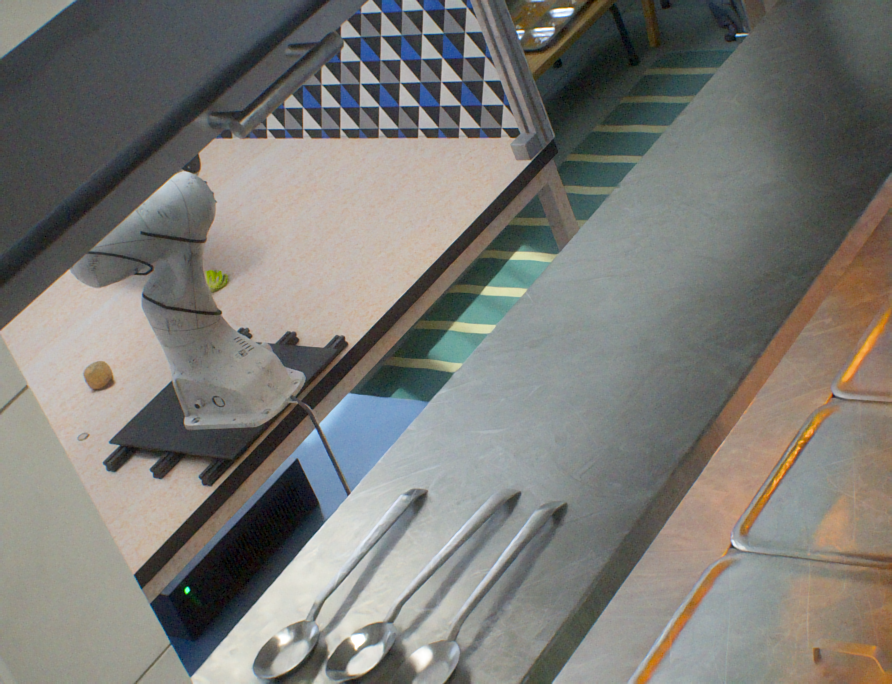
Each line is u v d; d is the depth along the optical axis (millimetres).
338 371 3502
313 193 4091
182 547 3261
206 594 4199
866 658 2481
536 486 2130
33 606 1790
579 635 1949
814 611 2582
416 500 2184
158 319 3351
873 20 2753
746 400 2172
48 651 1806
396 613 2007
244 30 2081
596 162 5833
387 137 4186
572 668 2656
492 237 3818
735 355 2204
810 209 2402
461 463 2213
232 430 3377
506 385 2312
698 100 2735
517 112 3881
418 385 5160
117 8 1947
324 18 2289
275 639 2047
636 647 2647
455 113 4034
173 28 2004
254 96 2208
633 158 5778
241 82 2192
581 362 2298
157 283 3352
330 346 3510
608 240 2505
